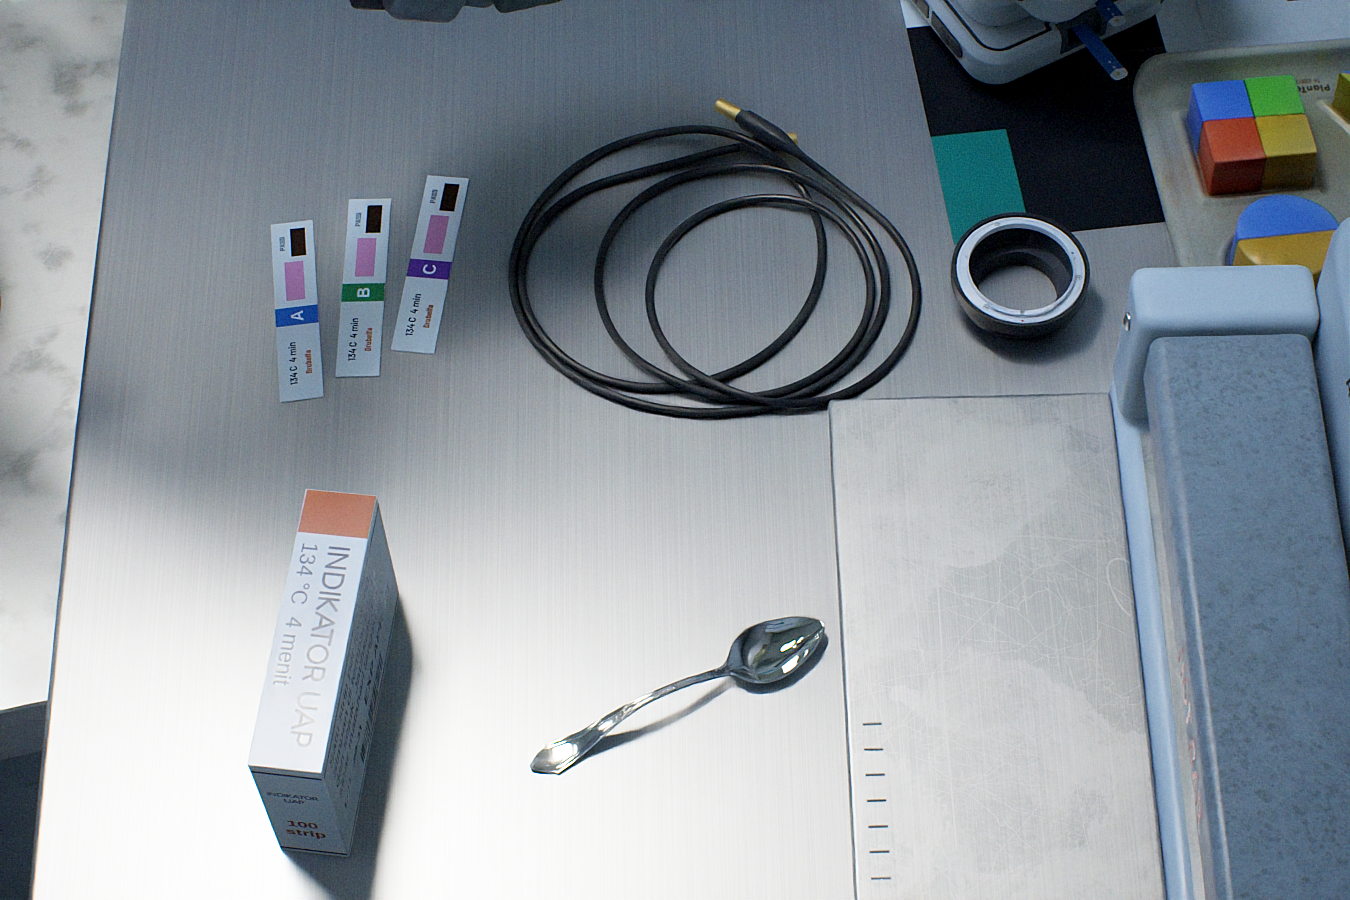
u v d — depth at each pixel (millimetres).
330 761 1059
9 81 1485
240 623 1174
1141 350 1082
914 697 1072
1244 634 995
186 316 1258
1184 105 1298
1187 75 1302
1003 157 1294
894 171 1292
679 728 1144
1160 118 1294
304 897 1108
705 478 1207
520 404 1229
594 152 1296
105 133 1464
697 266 1266
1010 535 1108
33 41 1500
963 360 1236
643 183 1291
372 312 1256
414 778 1135
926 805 1047
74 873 1115
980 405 1141
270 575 1186
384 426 1225
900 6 1345
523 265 1263
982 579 1098
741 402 1227
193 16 1353
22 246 1427
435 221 1281
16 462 1357
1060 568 1100
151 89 1329
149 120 1319
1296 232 1218
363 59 1335
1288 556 1012
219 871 1114
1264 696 982
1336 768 966
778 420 1221
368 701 1128
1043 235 1247
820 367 1235
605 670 1159
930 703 1070
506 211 1285
